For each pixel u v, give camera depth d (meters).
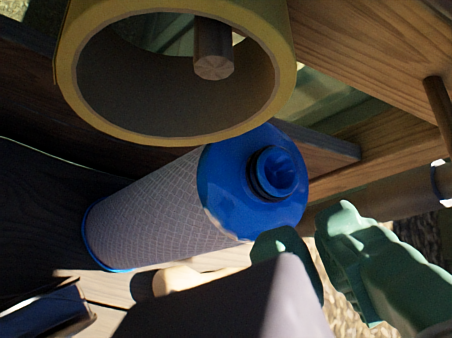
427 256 2.142
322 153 0.425
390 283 0.120
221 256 0.481
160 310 0.063
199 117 0.213
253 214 0.255
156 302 0.067
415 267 0.124
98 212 0.357
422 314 0.101
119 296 0.379
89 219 0.367
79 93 0.167
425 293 0.109
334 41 0.263
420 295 0.109
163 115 0.208
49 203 0.358
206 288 0.067
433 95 0.298
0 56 0.246
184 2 0.148
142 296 0.398
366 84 0.311
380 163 0.444
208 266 0.466
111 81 0.196
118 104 0.194
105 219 0.337
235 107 0.213
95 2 0.141
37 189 0.353
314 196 0.532
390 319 0.125
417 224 2.173
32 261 0.324
